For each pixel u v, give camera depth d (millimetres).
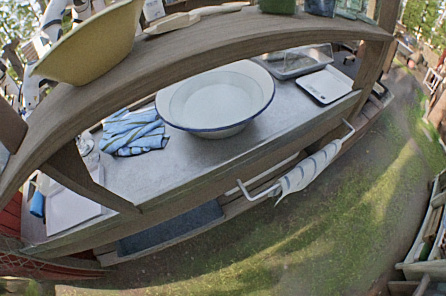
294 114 446
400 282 342
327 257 822
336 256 808
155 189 360
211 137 397
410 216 735
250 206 919
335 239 883
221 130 336
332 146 456
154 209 356
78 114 97
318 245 888
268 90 385
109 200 228
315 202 1070
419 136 1167
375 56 311
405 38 3326
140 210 322
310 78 517
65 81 96
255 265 885
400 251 599
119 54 117
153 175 383
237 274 863
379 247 724
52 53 56
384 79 1919
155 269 904
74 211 329
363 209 949
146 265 921
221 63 130
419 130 1213
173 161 400
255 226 1040
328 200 1058
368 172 1113
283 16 166
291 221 1023
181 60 113
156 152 423
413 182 900
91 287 733
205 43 118
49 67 65
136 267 909
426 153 997
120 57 122
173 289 816
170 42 134
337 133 677
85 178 188
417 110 1417
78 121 100
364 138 1314
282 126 426
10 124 71
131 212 288
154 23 164
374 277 584
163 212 397
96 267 670
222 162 344
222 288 812
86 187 182
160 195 319
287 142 420
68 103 104
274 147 402
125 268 897
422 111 1335
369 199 980
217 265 911
